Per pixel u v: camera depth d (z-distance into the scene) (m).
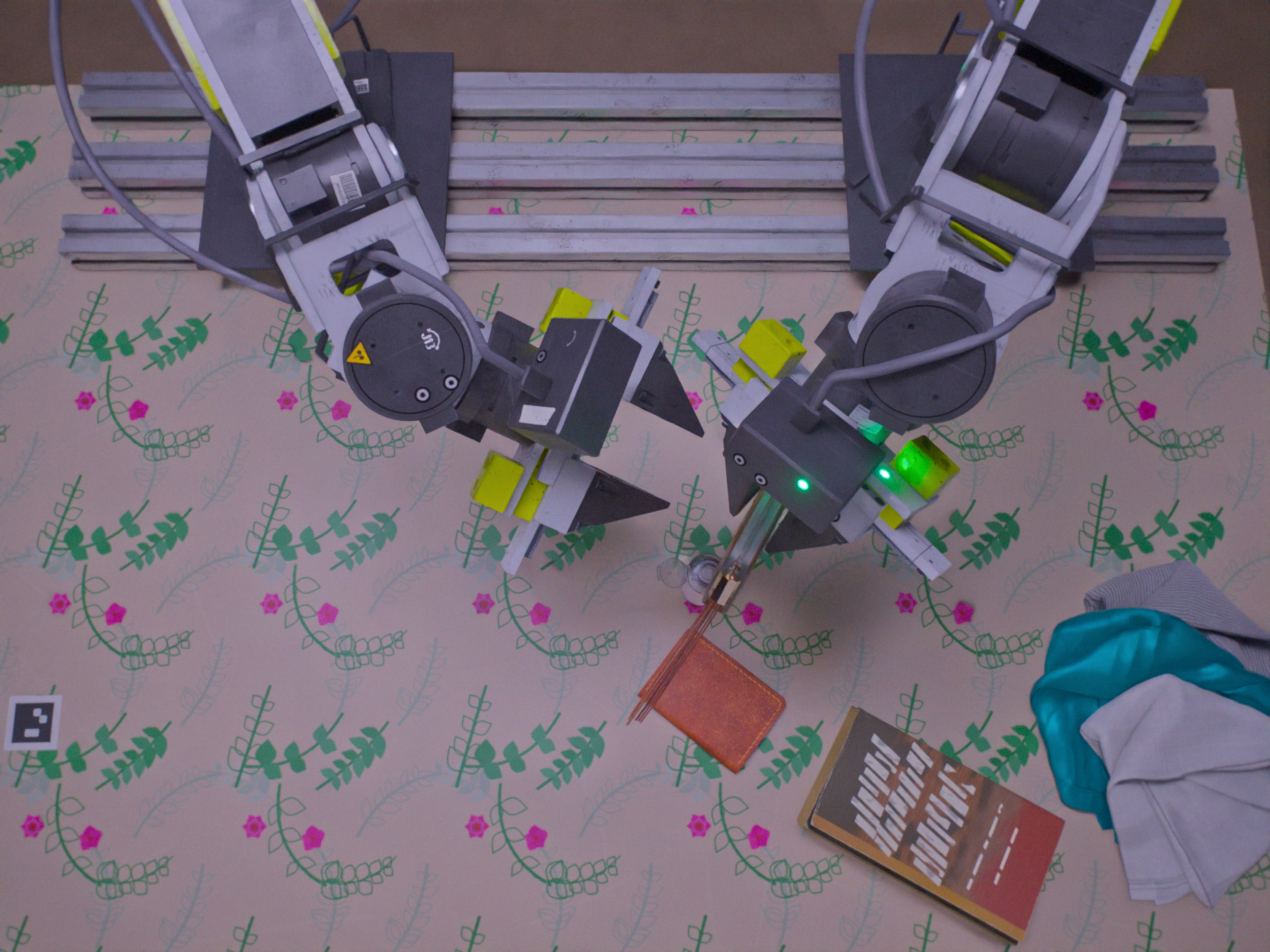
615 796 0.898
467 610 0.935
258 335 0.995
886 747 0.869
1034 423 0.981
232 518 0.953
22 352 0.989
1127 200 1.034
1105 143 0.481
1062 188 0.493
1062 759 0.894
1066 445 0.976
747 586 0.942
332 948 0.868
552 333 0.562
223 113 0.560
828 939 0.873
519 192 1.017
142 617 0.931
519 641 0.929
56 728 0.907
